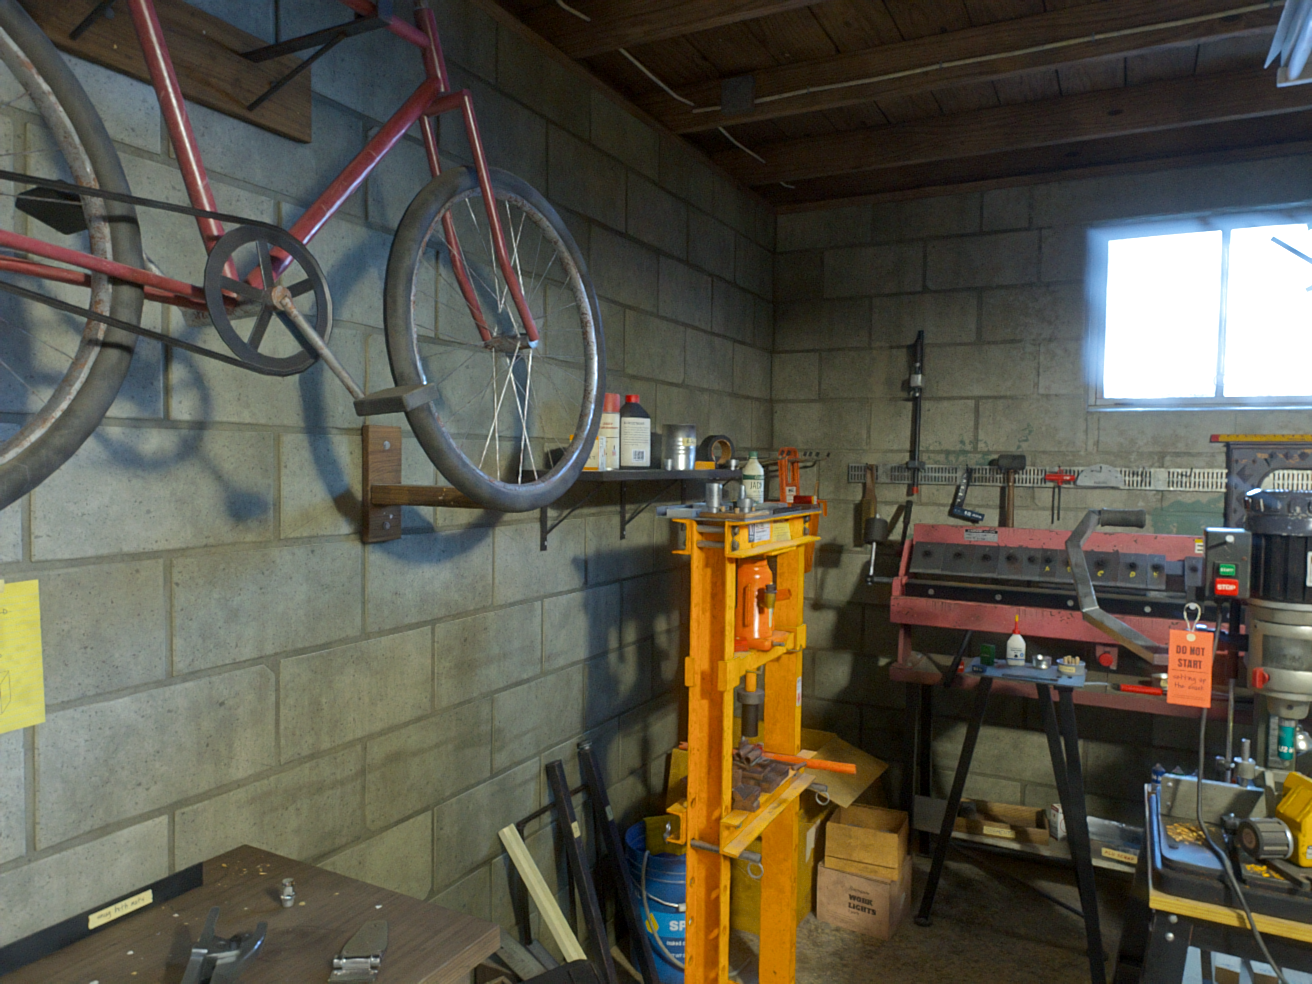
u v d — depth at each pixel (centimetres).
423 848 194.2
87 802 130.6
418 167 186.4
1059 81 278.4
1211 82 270.2
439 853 198.9
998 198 329.1
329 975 115.3
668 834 202.6
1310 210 291.5
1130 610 272.2
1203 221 305.3
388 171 179.0
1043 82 279.0
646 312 276.0
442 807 199.3
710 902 200.9
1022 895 305.6
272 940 123.4
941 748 344.5
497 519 213.4
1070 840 261.6
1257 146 292.3
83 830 130.3
